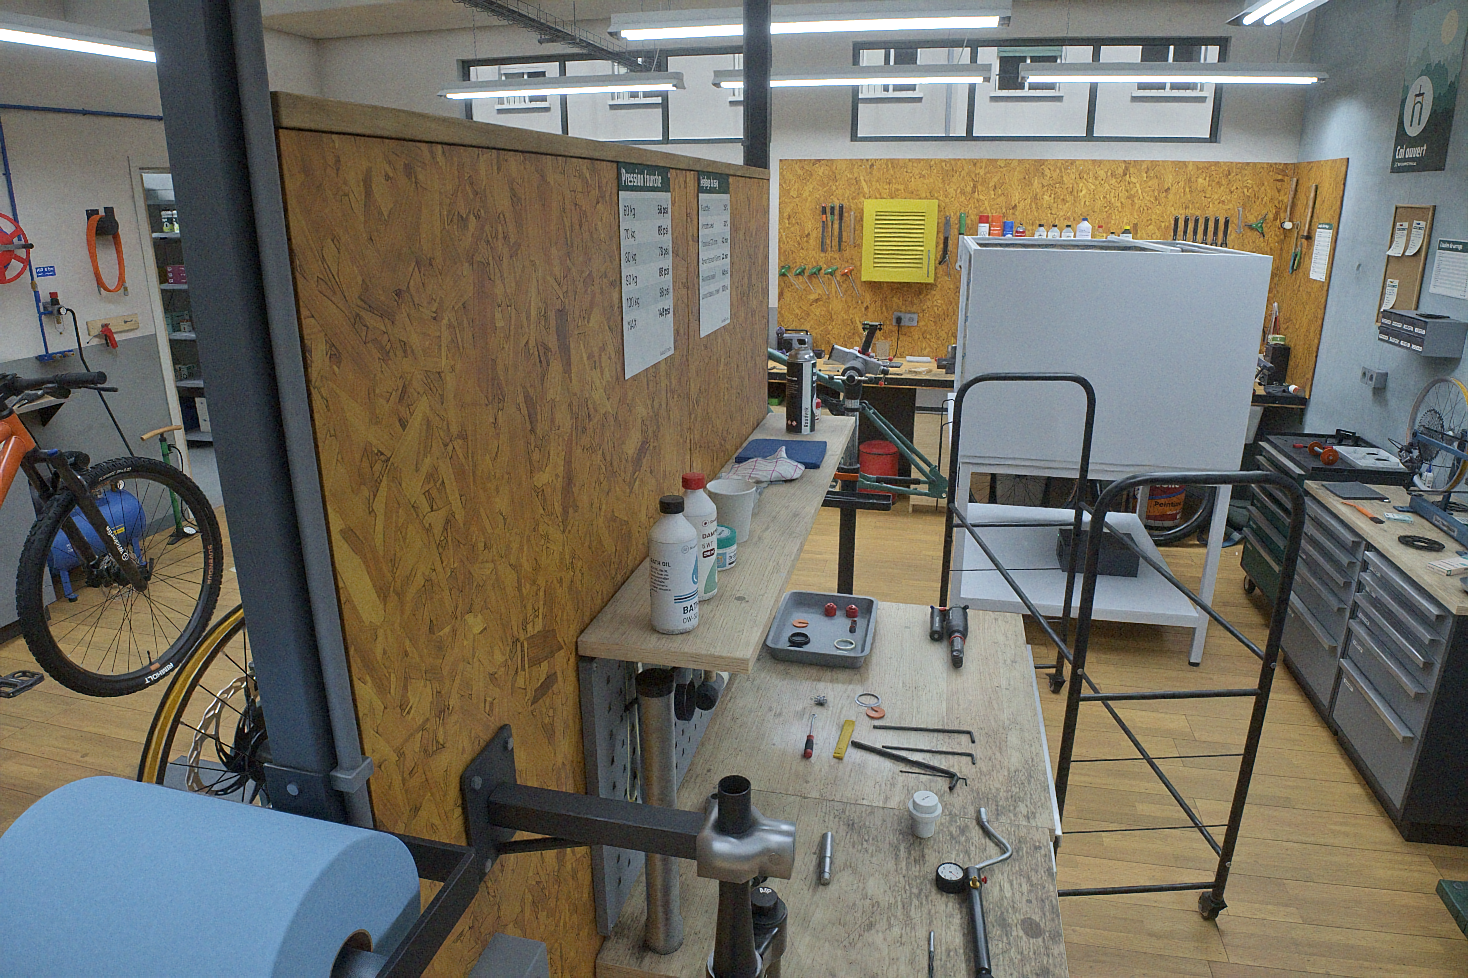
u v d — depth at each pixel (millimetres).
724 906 783
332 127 547
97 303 4659
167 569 4634
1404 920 2287
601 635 1021
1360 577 2888
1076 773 2969
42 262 4325
